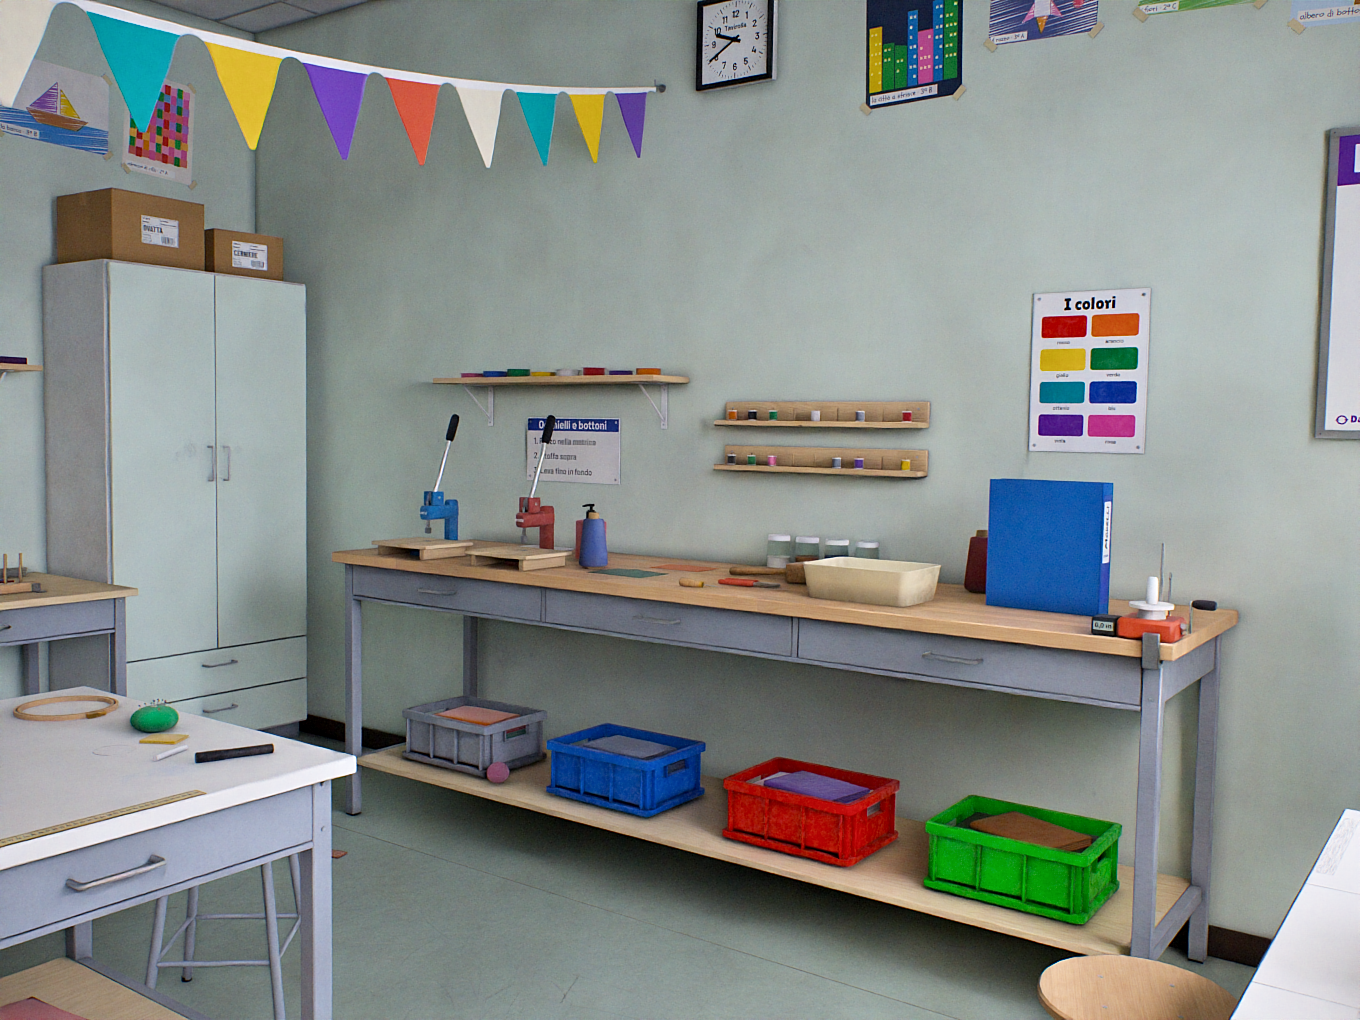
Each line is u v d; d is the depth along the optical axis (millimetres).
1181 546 3121
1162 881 3091
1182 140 3077
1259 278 2988
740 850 3269
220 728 2295
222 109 5131
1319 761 2957
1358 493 2883
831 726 3739
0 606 3813
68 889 1742
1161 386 3133
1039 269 3303
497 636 4549
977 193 3395
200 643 4672
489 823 4069
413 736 4085
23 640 3908
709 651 3992
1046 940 2738
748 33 3774
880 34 3541
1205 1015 1850
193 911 2850
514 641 4499
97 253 4402
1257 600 3022
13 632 3879
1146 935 2605
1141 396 3157
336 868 3633
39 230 4538
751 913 3347
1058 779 3334
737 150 3845
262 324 4824
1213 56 3026
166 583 4543
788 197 3745
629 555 4111
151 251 4478
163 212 4511
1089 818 3051
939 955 3097
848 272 3638
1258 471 3008
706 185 3919
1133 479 3184
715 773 3999
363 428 4935
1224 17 3007
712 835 3387
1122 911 2891
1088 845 2928
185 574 4605
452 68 4556
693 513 4005
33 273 4528
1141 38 3123
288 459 4957
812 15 3670
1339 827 1817
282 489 4940
